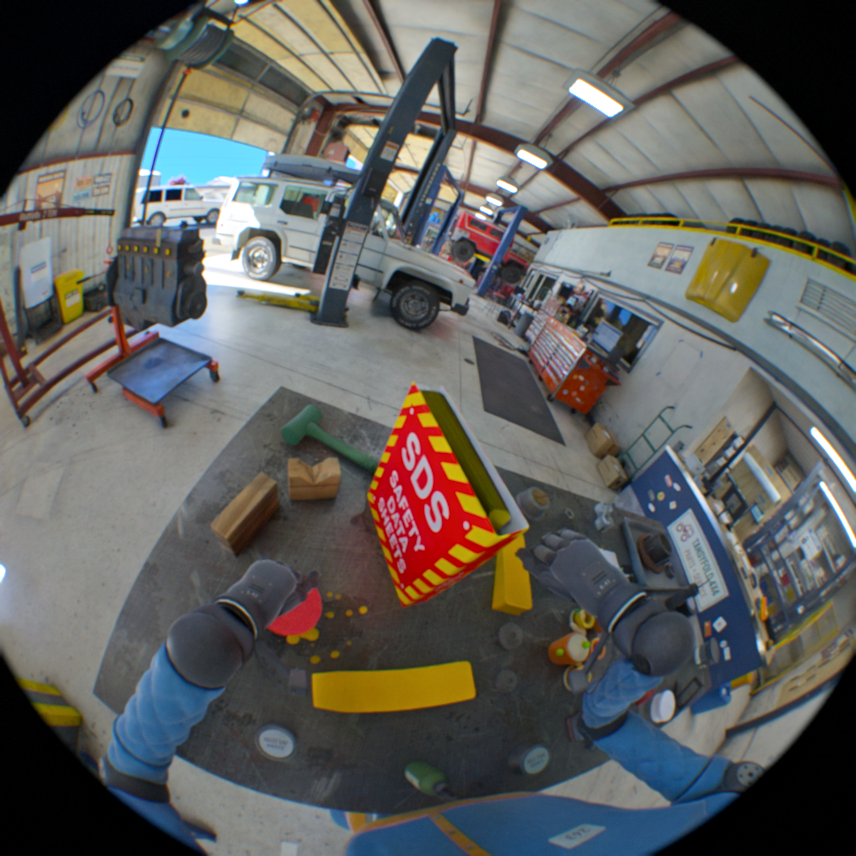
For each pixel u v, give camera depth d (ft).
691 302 7.746
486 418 9.255
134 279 2.697
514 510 0.962
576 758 0.692
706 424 6.552
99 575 1.616
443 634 1.348
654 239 10.178
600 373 11.411
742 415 5.940
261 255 10.848
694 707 2.156
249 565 1.217
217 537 1.119
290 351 7.824
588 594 0.785
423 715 0.917
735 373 5.463
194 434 4.357
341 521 1.697
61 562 1.136
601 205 14.639
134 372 3.852
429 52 3.021
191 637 0.382
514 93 7.211
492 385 11.581
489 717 0.964
